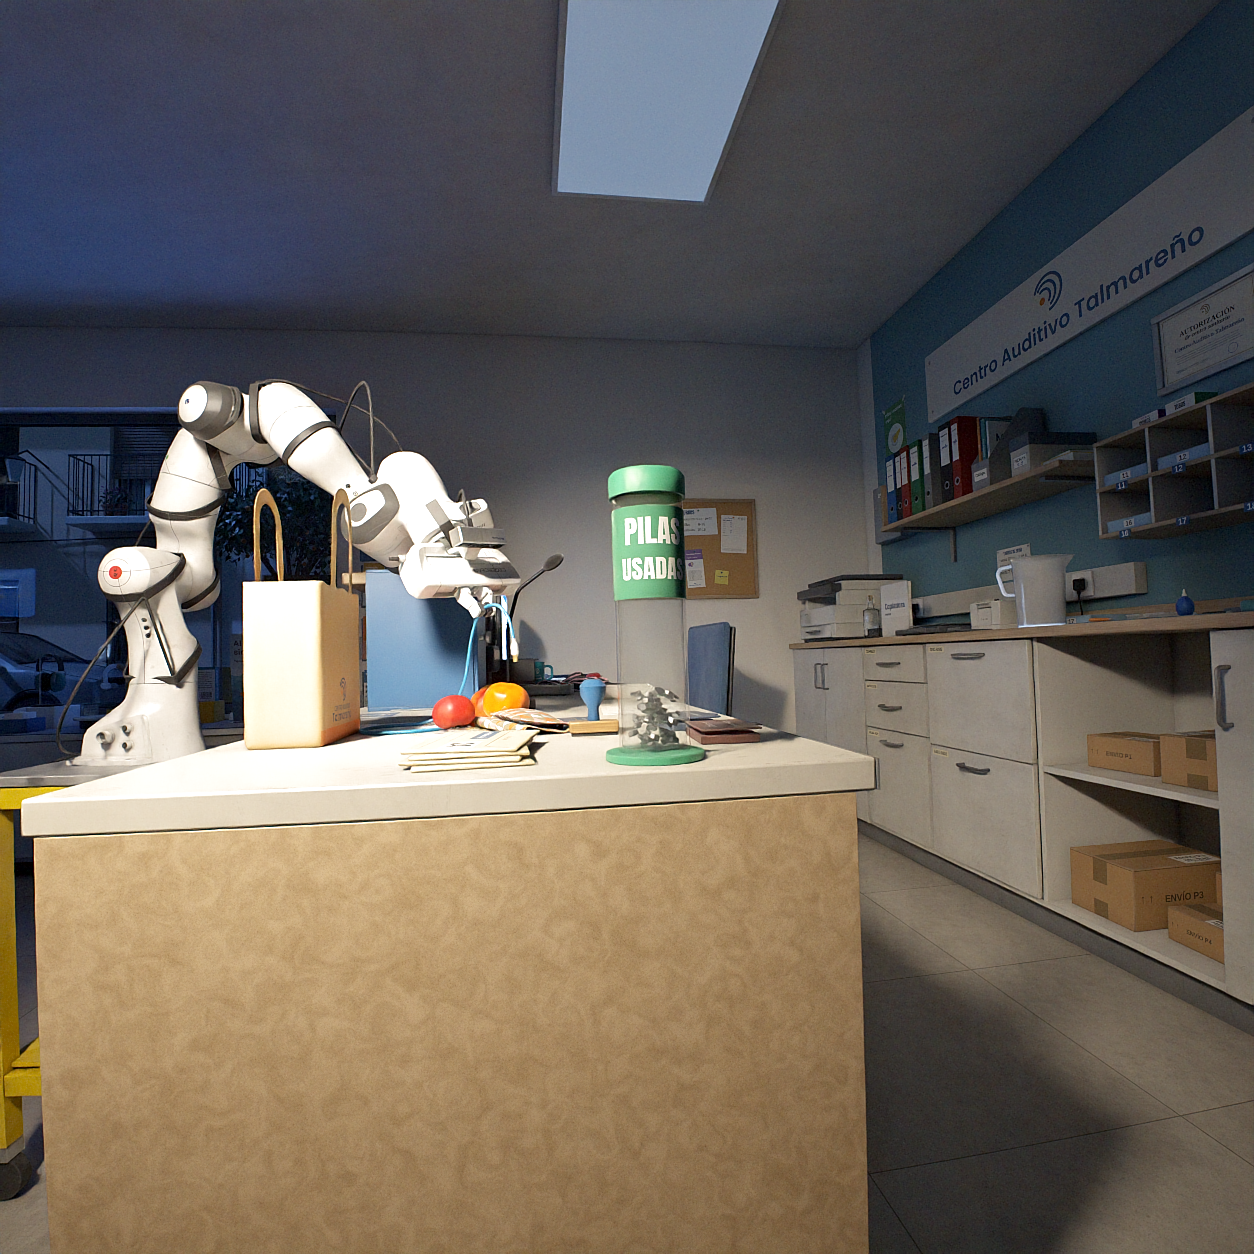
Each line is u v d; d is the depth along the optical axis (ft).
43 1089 1.620
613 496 2.075
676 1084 1.846
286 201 8.187
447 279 10.083
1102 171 7.145
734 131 7.176
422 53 6.216
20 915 7.491
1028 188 8.256
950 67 6.512
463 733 2.508
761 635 12.345
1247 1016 4.496
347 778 1.877
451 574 3.306
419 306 10.825
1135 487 6.334
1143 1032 4.605
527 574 11.792
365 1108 1.728
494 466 11.795
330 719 2.746
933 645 7.898
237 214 8.375
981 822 7.085
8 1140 3.332
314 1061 1.716
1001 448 7.982
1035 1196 3.243
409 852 1.774
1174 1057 4.294
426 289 10.333
